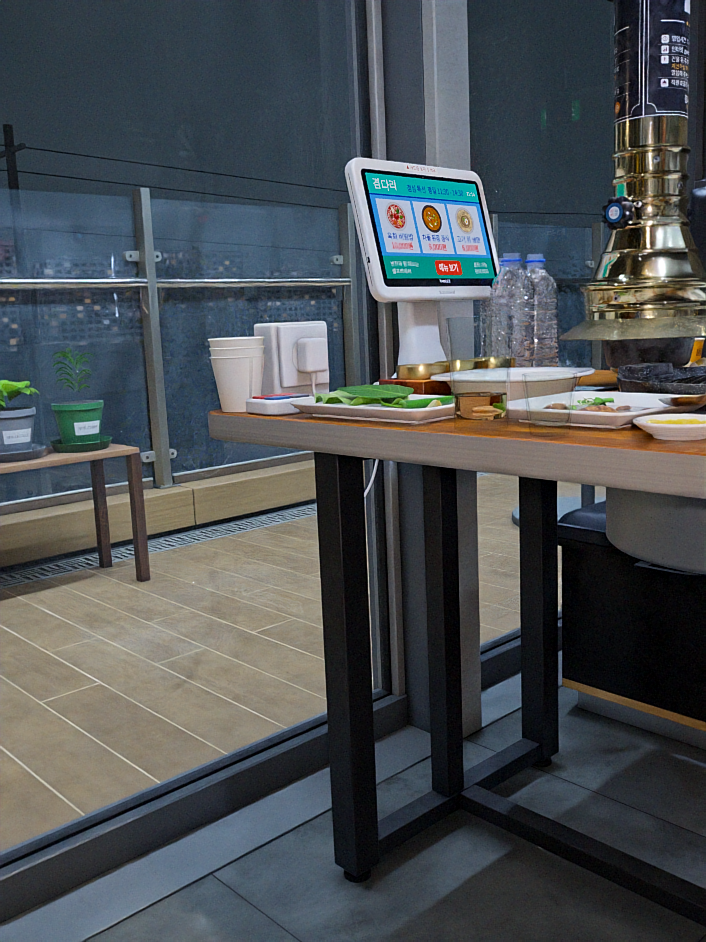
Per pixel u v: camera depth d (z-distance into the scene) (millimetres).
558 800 1529
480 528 3494
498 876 1330
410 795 1566
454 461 860
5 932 1247
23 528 3167
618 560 1720
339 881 1334
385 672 1819
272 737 1642
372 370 1720
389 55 1613
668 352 1209
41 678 2169
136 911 1281
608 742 1726
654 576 1668
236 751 1607
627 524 1022
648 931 1199
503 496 4084
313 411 1042
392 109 1626
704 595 1600
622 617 1732
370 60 1618
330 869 1365
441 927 1225
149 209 3520
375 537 1792
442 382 1194
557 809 1502
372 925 1235
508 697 1938
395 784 1605
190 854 1412
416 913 1255
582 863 1302
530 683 1622
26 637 2466
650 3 1149
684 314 1177
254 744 1631
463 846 1409
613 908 1248
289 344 1208
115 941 1225
